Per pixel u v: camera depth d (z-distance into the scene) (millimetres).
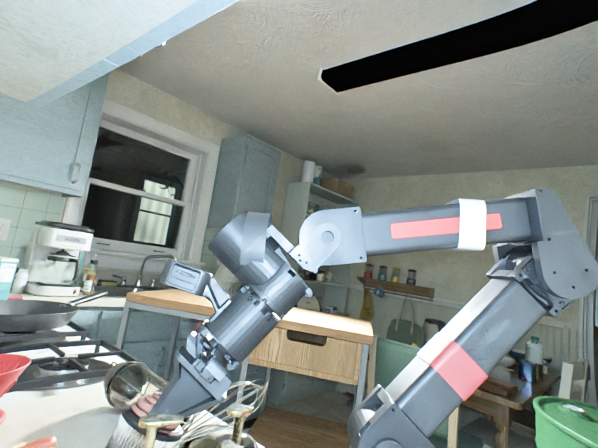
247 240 391
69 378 768
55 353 1000
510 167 3157
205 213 2945
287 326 1463
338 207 4264
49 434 565
